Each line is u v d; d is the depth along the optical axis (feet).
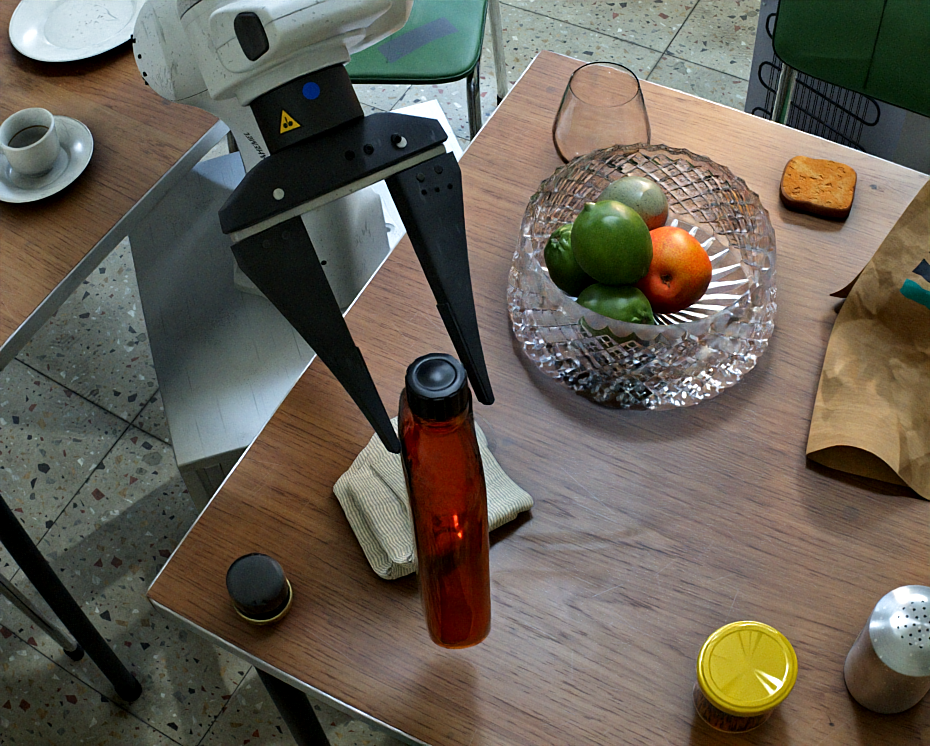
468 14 5.867
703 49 7.943
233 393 3.889
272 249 1.976
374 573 2.876
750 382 3.231
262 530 2.954
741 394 3.206
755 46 6.804
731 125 3.892
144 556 5.551
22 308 3.430
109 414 6.096
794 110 6.849
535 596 2.832
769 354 3.291
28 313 3.417
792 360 3.275
